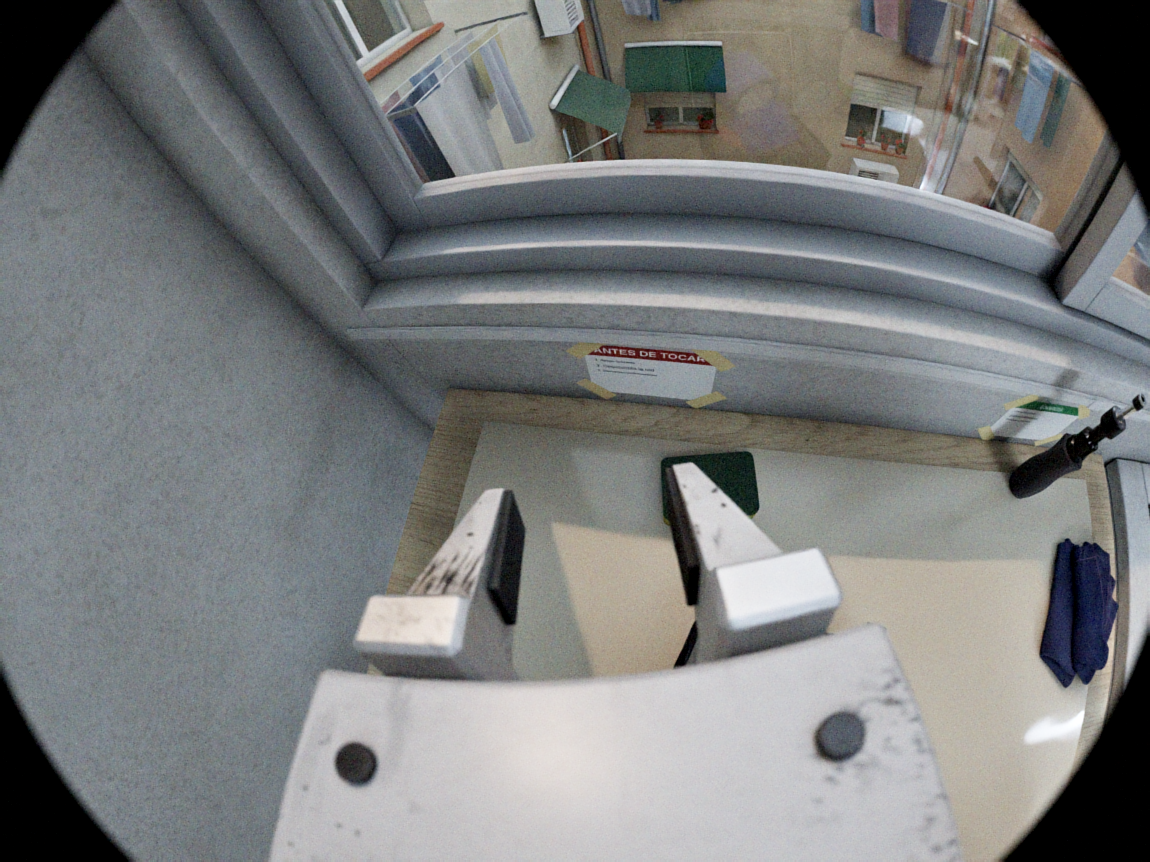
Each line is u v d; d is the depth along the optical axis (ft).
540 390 1.712
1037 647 0.786
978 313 0.872
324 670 1.627
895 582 1.113
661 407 1.598
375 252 1.304
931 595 1.049
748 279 1.090
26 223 0.374
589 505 1.494
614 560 1.391
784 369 1.221
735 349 1.167
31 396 0.493
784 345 1.106
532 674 1.275
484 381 1.740
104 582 0.700
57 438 0.582
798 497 1.331
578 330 1.277
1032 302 0.735
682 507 0.284
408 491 2.289
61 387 0.587
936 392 1.078
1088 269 0.535
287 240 1.094
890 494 1.241
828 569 0.182
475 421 1.755
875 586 1.130
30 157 0.308
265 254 1.168
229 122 0.720
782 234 1.014
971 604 0.978
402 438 2.205
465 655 0.195
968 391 1.011
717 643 0.188
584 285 1.201
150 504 0.895
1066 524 0.917
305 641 1.533
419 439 2.357
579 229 1.174
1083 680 0.582
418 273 1.376
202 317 1.040
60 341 0.568
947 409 1.133
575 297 1.188
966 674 0.877
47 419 0.548
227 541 1.190
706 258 1.074
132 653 0.745
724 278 1.108
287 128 0.834
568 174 1.094
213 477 1.139
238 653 1.178
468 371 1.687
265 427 1.357
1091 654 0.565
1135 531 0.702
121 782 0.511
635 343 1.257
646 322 1.186
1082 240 0.532
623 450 1.555
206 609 1.070
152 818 0.552
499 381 1.713
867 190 0.855
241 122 0.756
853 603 1.130
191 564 1.033
